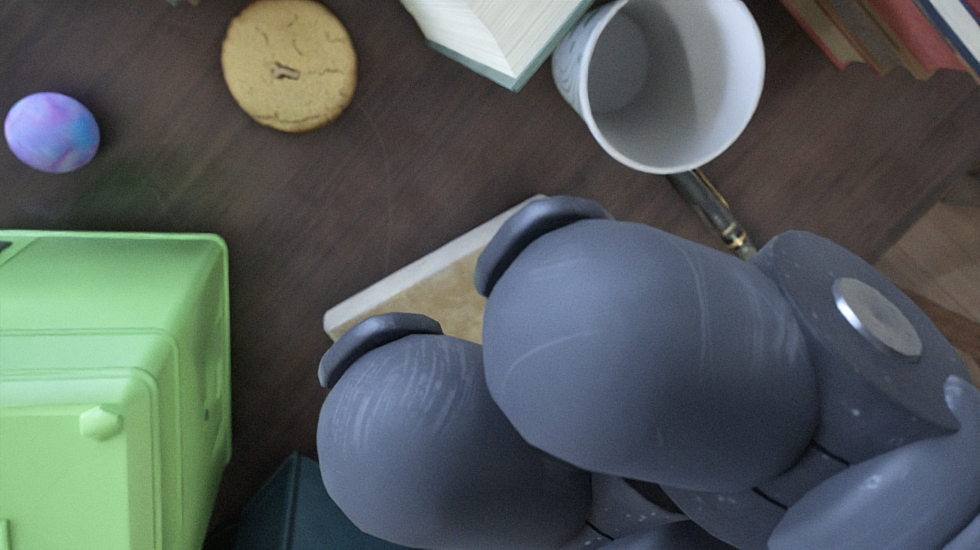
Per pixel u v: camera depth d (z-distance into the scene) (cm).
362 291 47.0
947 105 50.3
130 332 30.8
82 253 39.7
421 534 7.2
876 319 6.8
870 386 6.0
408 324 7.8
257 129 43.7
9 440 26.9
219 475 44.2
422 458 6.9
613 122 44.0
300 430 48.8
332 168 44.9
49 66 41.4
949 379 6.7
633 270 5.6
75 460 27.4
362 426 7.1
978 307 146.1
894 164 50.8
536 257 6.0
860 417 6.1
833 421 6.2
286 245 45.7
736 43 37.2
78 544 28.2
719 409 5.8
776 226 50.6
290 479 46.1
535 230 6.3
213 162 43.8
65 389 27.1
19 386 26.9
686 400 5.6
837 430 6.2
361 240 46.3
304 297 46.7
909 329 6.9
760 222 50.3
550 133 46.5
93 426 27.0
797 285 6.5
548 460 7.5
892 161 50.7
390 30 43.5
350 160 45.0
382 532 7.3
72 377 27.3
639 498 7.7
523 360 5.7
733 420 5.8
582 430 5.7
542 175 47.1
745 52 36.8
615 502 7.8
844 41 45.6
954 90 50.1
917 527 6.1
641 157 37.8
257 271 45.8
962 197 135.7
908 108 49.9
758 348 5.9
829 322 6.3
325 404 7.6
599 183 47.8
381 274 47.1
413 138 45.3
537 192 47.3
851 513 6.3
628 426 5.6
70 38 41.2
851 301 6.7
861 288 6.9
